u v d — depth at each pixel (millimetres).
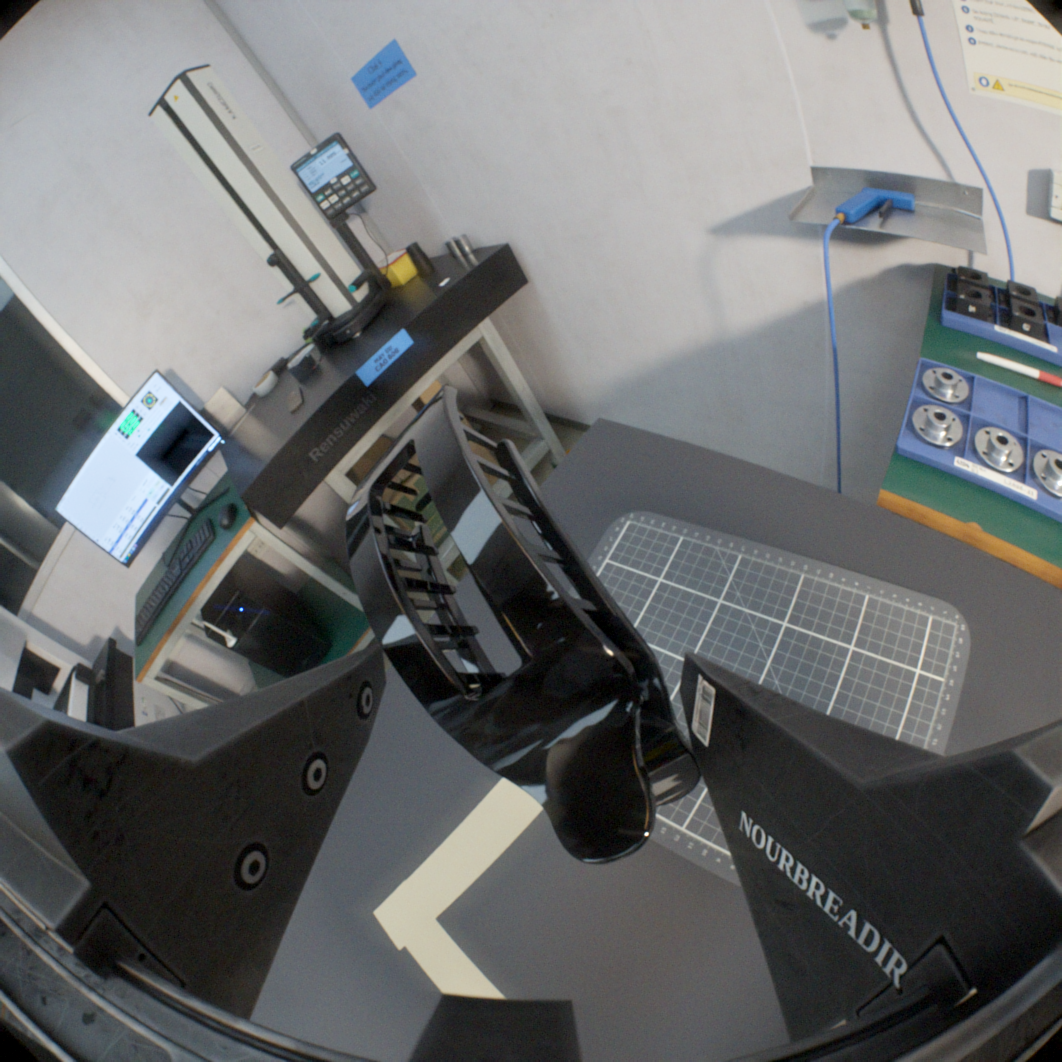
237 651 1193
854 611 257
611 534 382
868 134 396
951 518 309
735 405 1167
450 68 712
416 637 89
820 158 491
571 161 822
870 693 224
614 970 192
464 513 85
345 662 84
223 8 624
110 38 428
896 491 349
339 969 240
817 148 479
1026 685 168
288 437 994
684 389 1264
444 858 279
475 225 1213
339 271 1140
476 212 1157
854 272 624
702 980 169
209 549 1068
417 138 987
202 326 1258
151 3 432
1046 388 296
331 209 1060
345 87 892
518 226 1115
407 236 1470
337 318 1222
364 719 84
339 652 1421
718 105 521
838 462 770
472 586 419
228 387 1415
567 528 410
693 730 84
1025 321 314
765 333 901
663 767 96
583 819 76
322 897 287
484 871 263
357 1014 210
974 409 338
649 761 96
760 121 503
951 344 394
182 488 1172
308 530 1863
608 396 1567
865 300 651
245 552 1651
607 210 894
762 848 56
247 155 796
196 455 1172
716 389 1170
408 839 298
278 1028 207
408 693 379
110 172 759
